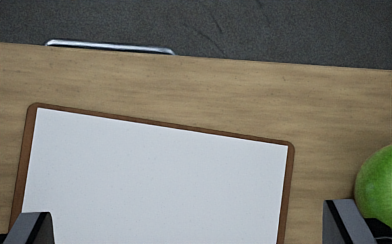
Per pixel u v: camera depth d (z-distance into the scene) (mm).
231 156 594
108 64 574
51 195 554
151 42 1463
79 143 562
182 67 590
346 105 627
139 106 579
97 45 663
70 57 567
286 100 613
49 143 556
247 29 1519
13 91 554
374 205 567
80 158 561
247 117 603
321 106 621
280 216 604
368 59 1590
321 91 622
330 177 621
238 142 596
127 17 1452
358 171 601
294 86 615
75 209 559
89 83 570
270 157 603
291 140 613
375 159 579
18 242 158
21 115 555
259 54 1523
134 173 572
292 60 1543
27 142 553
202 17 1494
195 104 592
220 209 589
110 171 567
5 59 554
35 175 552
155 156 577
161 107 584
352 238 153
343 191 623
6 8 1392
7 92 553
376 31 1597
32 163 552
